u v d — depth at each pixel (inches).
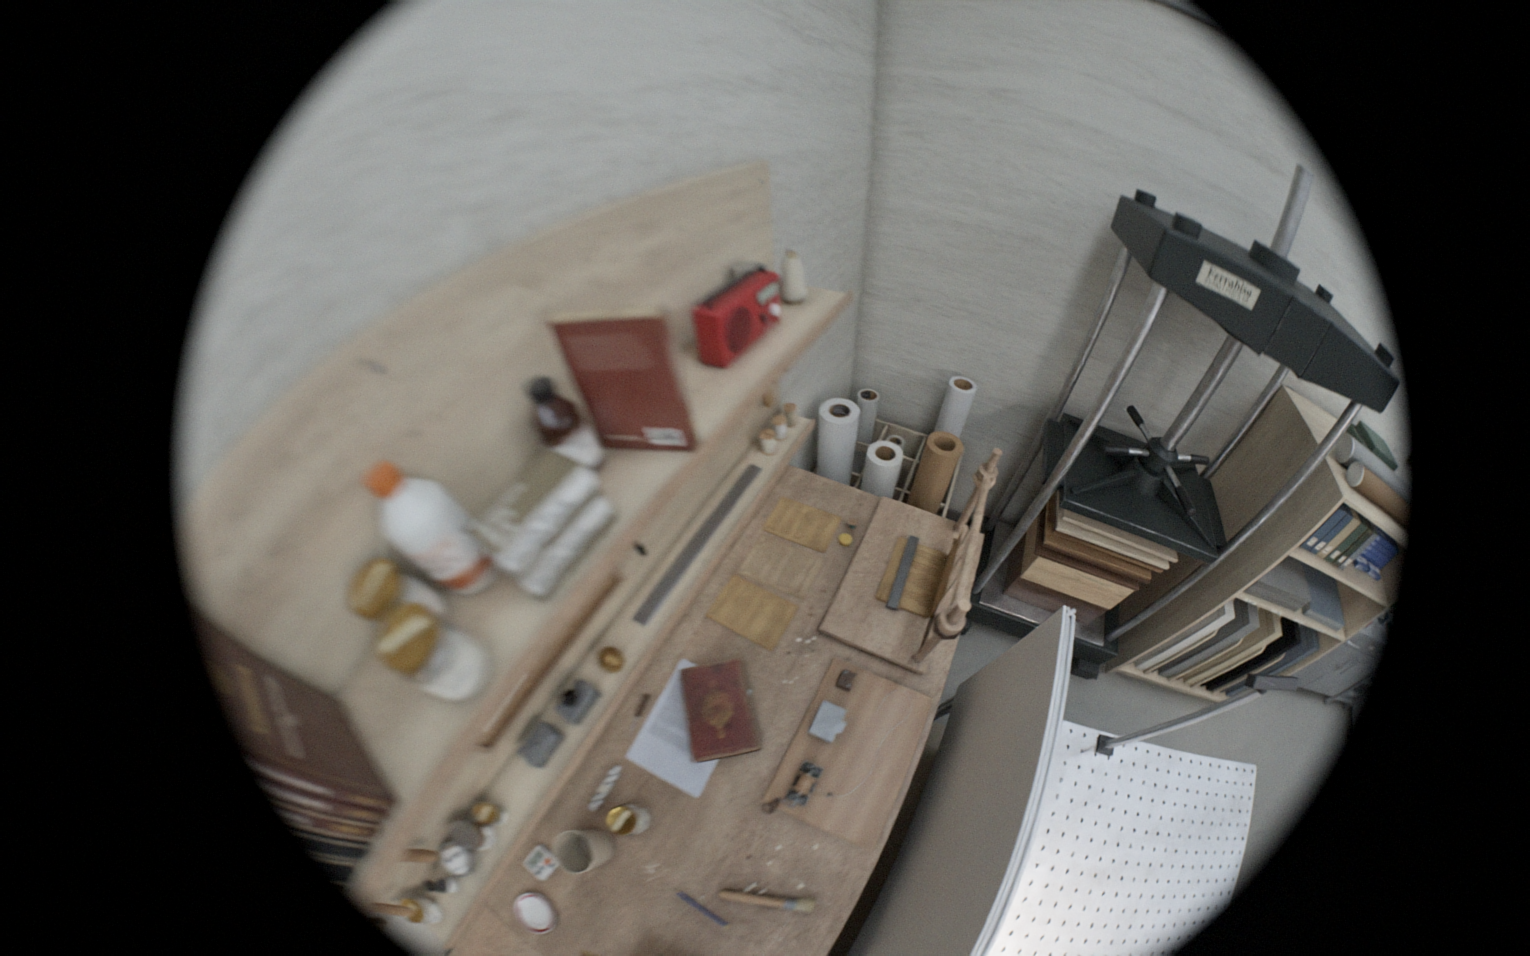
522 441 19.01
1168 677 58.80
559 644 25.27
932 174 47.15
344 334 9.89
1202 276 22.44
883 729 34.25
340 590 11.27
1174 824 25.91
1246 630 41.77
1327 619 29.96
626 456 20.86
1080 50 26.64
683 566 34.54
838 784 31.00
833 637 41.53
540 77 11.89
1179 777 29.74
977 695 34.28
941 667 38.68
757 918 23.16
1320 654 32.51
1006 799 19.00
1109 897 22.40
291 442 8.56
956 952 12.16
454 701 11.91
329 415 9.84
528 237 15.38
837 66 31.94
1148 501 44.60
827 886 25.17
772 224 34.17
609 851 25.71
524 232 15.42
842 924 22.62
